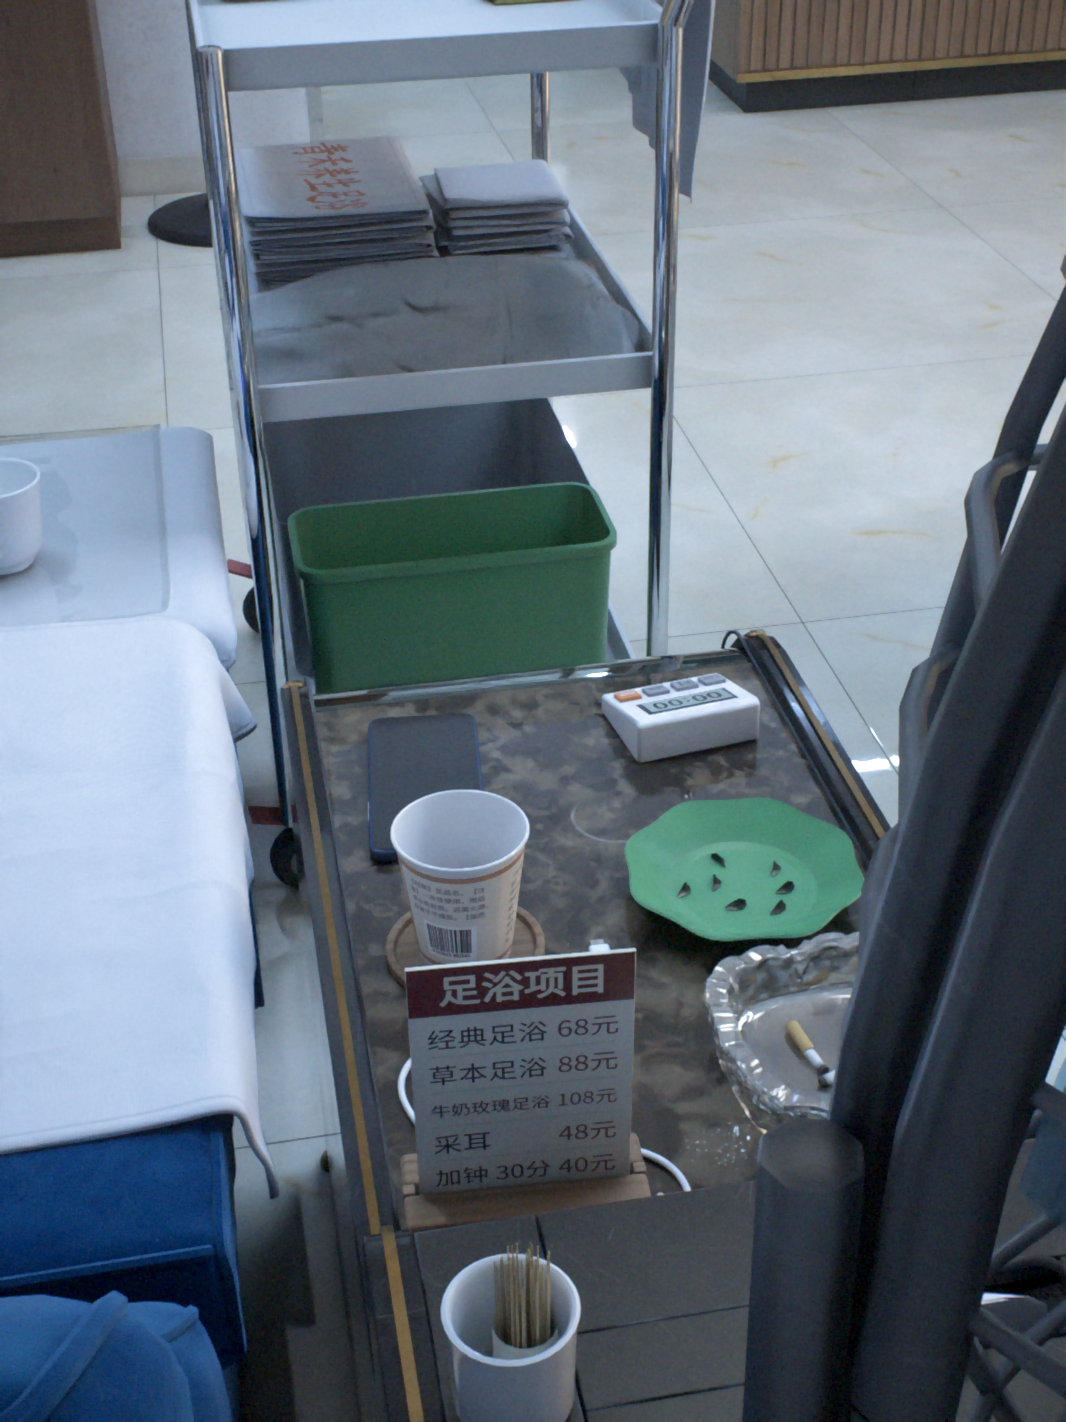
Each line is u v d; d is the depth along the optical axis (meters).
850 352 3.241
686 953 1.083
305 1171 1.651
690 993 1.054
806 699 1.291
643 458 2.892
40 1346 0.376
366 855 1.168
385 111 4.617
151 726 1.220
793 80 4.519
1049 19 4.527
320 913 1.101
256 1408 1.446
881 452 2.894
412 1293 0.728
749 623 2.454
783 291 3.502
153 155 4.036
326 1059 1.129
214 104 1.522
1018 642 0.116
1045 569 0.114
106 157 3.625
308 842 1.161
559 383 1.728
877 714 2.262
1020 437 0.163
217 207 1.569
